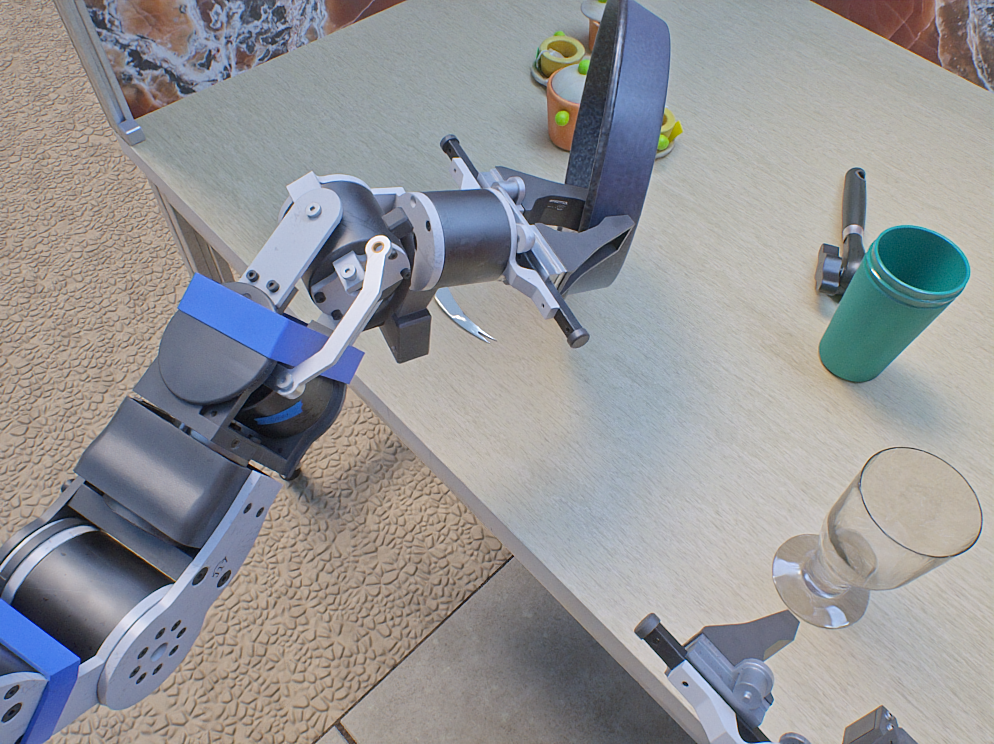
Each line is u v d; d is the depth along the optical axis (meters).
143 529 0.346
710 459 0.631
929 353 0.707
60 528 0.358
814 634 0.552
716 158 0.851
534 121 0.872
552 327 0.701
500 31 0.972
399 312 0.458
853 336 0.639
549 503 0.600
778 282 0.748
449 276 0.427
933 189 0.840
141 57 0.799
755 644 0.358
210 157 0.809
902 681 0.536
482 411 0.646
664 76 0.496
